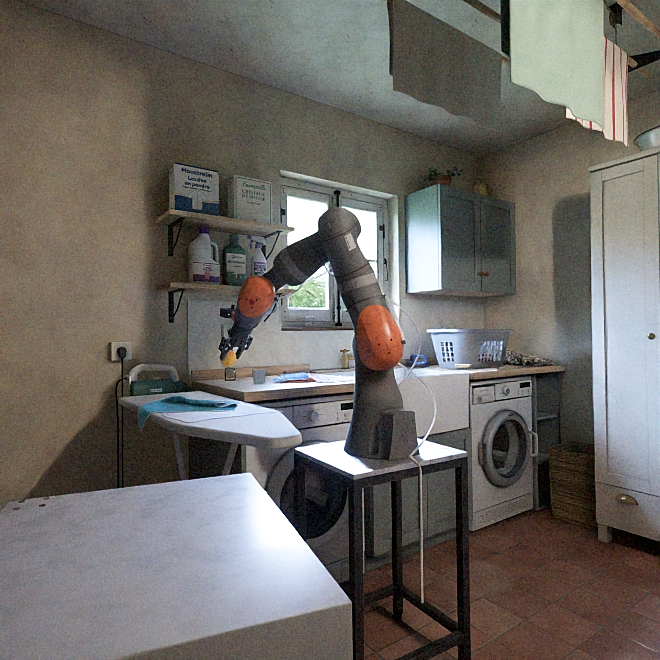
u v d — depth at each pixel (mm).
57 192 1994
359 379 1612
